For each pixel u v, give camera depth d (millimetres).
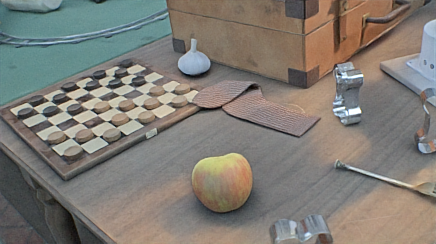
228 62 910
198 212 553
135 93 831
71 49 1168
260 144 664
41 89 923
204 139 693
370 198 540
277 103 763
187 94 804
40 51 1182
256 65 857
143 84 861
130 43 1157
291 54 784
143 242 520
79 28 1315
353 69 646
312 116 708
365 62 861
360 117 669
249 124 716
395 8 973
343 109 716
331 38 809
